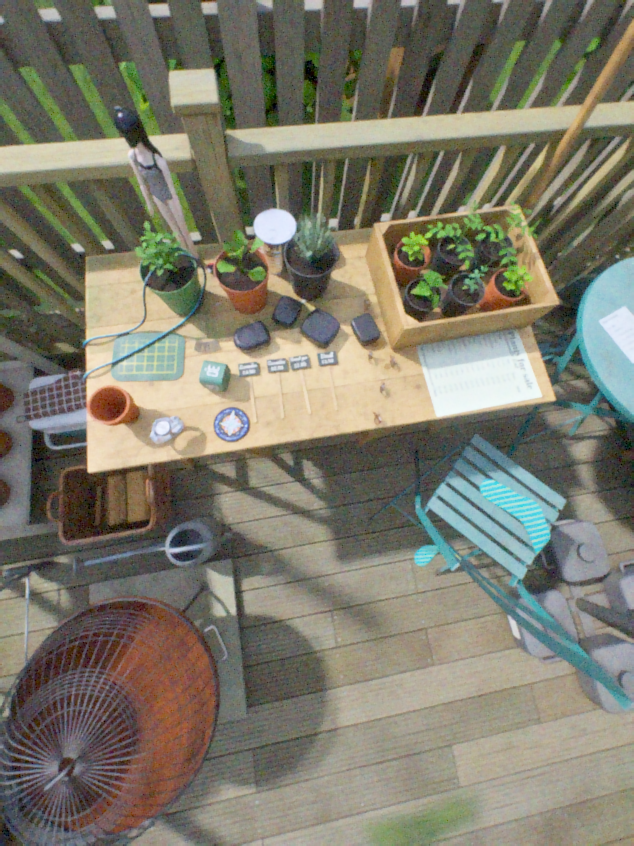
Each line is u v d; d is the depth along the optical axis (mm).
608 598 1359
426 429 1511
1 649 1229
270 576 1333
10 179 671
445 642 1308
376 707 1245
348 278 846
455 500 980
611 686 578
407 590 1348
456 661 1295
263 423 746
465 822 1176
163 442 725
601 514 1461
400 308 708
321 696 1246
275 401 759
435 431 1463
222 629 1249
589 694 1247
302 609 1311
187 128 635
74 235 849
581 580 1294
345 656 1281
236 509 1388
